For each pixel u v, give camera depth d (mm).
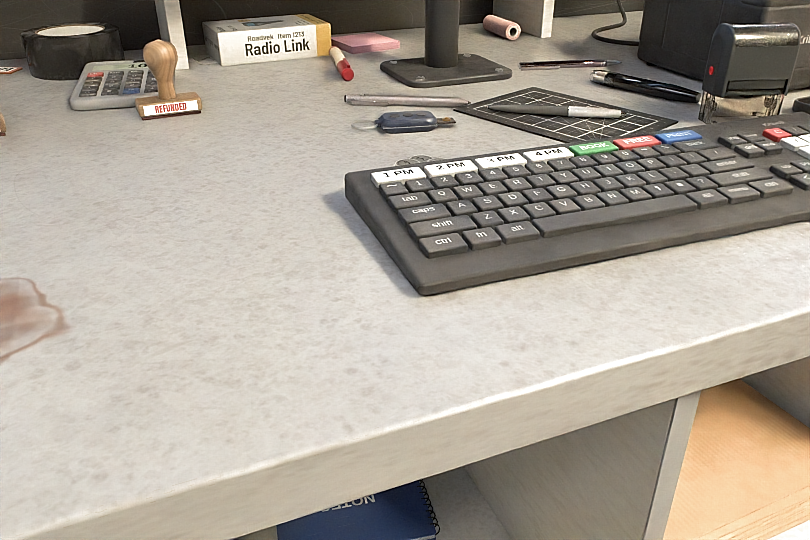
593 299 396
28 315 380
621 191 484
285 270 425
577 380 336
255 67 892
